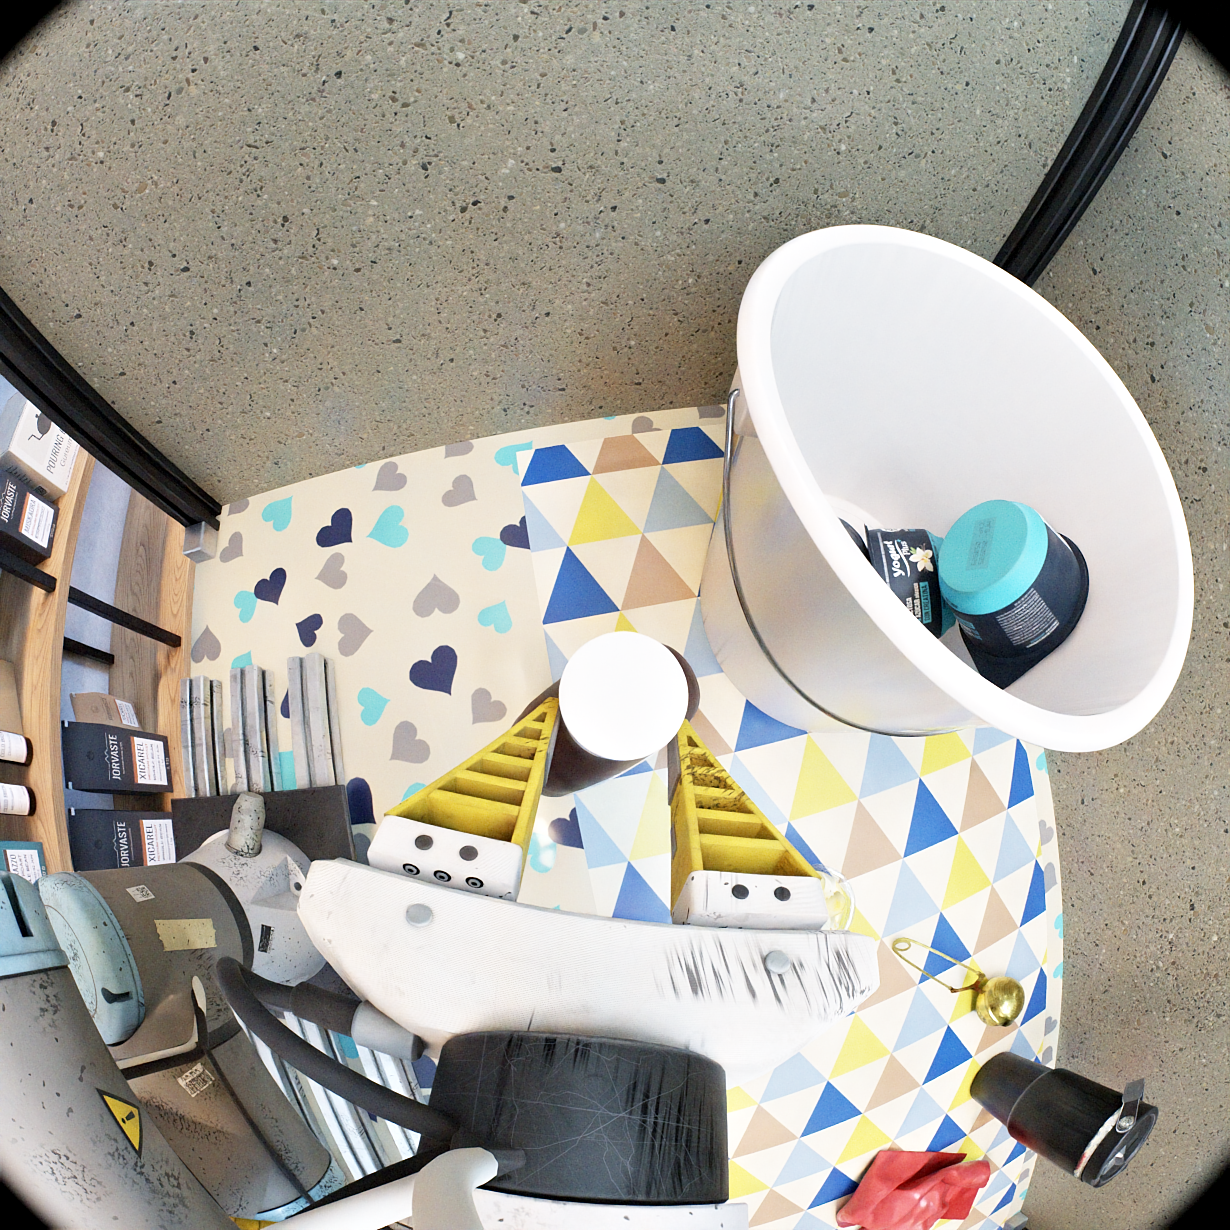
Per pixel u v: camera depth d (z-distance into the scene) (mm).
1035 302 207
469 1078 62
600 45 151
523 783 141
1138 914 243
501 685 401
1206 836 187
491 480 451
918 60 140
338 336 305
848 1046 318
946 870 363
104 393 251
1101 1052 227
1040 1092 208
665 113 196
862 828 374
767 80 173
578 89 176
